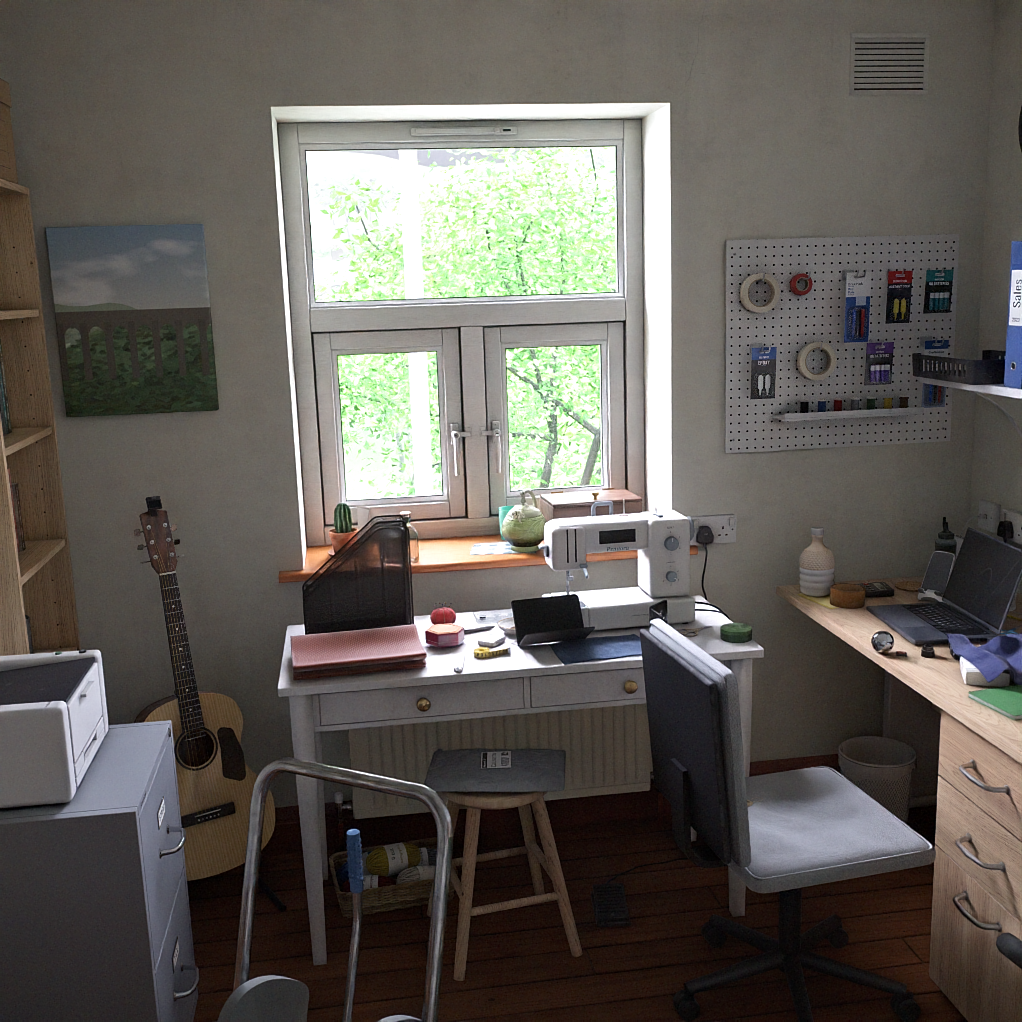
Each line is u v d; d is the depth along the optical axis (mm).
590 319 3568
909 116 3293
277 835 3406
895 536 3543
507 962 2841
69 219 3004
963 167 3347
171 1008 2386
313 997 2726
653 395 3536
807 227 3311
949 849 2547
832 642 3580
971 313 3439
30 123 2945
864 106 3268
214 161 3030
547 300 3544
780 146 3253
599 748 3421
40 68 2924
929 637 2872
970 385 3024
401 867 3127
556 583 3404
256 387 3160
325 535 3573
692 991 2591
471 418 3571
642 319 3593
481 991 2728
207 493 3196
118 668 3253
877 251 3334
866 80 3250
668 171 3234
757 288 3301
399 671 2760
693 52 3165
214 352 3125
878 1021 2572
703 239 3271
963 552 3128
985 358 3282
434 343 3525
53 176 2978
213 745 3163
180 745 3114
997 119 3291
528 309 3533
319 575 3244
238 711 3115
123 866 2163
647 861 3314
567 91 3134
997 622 2880
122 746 2457
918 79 3273
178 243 3022
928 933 2909
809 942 2703
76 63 2934
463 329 3514
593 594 3117
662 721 2566
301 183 3367
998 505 3392
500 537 3614
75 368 3045
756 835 2475
